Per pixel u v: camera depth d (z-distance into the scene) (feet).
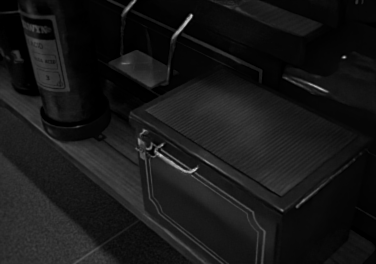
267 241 3.169
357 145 3.343
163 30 4.771
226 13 3.944
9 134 7.964
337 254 3.904
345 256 3.887
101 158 4.860
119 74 5.728
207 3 4.050
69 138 5.046
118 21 5.265
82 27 4.538
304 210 3.143
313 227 3.370
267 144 3.361
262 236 3.185
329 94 3.717
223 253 3.635
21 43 5.285
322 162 3.208
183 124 3.557
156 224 4.197
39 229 6.420
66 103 4.854
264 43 3.791
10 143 7.788
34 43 4.529
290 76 3.919
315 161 3.217
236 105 3.717
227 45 4.220
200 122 3.569
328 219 3.500
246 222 3.247
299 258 3.436
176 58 4.814
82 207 6.696
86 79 4.806
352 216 3.825
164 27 4.735
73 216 6.576
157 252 6.086
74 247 6.180
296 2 3.738
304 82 3.843
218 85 3.931
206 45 4.411
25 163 7.415
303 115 3.599
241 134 3.451
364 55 3.595
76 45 4.566
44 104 4.986
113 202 6.752
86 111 4.976
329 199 3.353
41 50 4.538
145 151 3.668
